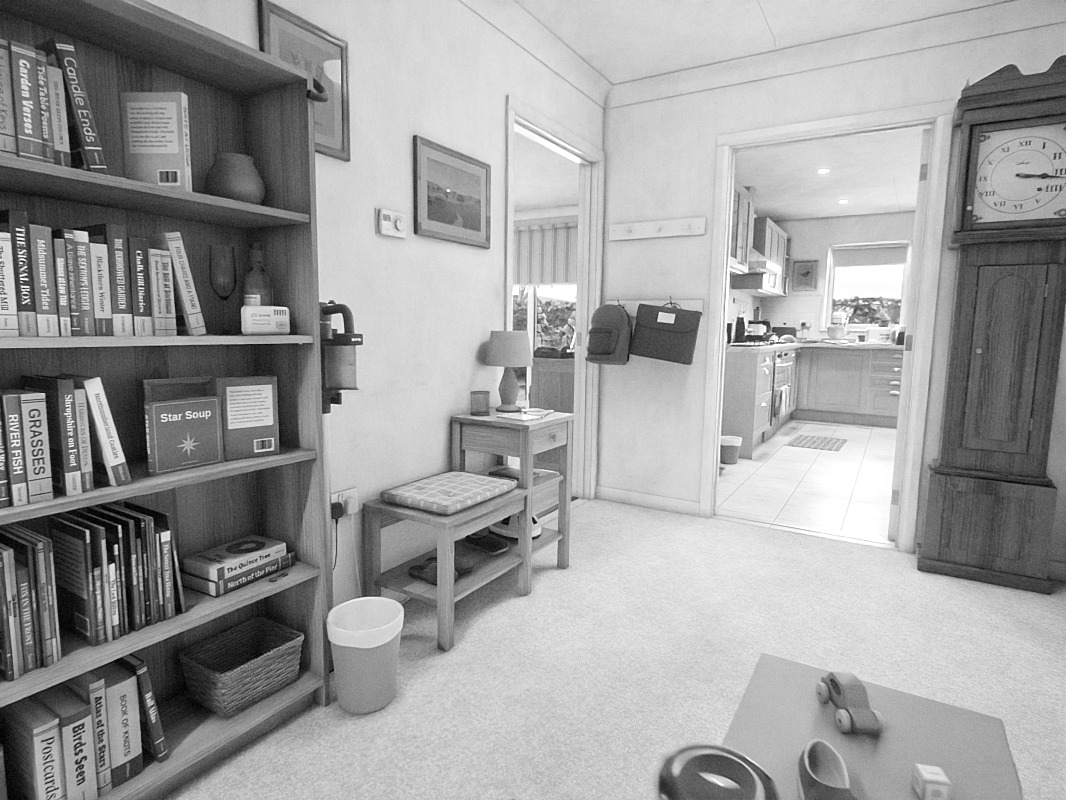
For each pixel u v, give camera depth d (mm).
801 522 3307
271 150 1552
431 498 2012
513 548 2423
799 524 3273
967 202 2474
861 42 2764
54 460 1148
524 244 7100
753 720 976
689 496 3425
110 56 1322
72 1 1119
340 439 1992
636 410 3545
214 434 1397
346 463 2022
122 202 1281
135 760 1273
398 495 2043
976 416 2534
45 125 1062
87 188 1149
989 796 823
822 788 758
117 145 1346
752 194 5777
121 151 1354
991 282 2470
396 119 2102
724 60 3023
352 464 2045
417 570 2118
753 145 3100
